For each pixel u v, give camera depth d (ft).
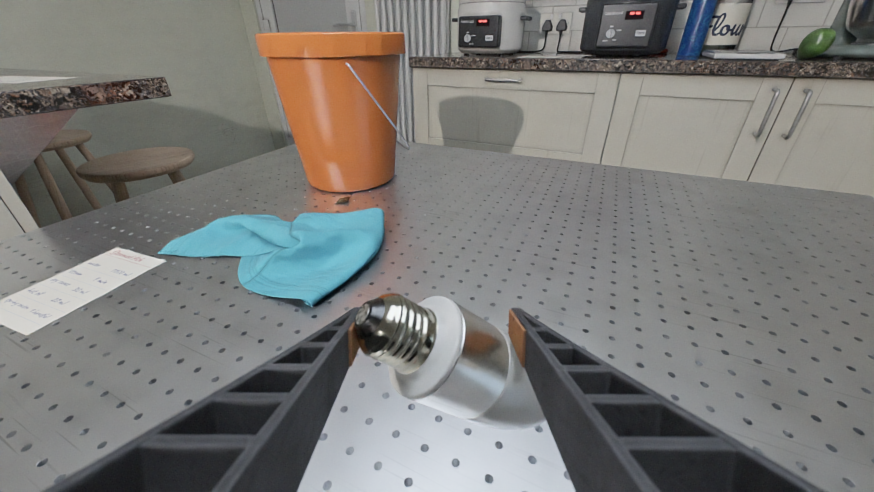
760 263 1.520
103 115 6.123
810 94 3.143
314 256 1.490
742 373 1.027
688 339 1.144
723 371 1.034
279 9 7.577
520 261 1.550
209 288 1.402
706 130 3.711
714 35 4.238
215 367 1.063
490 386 0.451
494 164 2.737
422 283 1.418
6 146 2.287
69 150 5.823
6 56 5.022
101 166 3.405
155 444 0.213
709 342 1.132
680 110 3.730
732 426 0.888
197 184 2.416
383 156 2.240
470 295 1.349
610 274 1.460
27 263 1.573
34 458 0.836
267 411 0.262
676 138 3.859
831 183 3.472
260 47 1.854
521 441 0.860
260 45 1.844
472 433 0.879
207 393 0.985
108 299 1.348
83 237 1.777
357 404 0.951
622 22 3.816
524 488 0.771
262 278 1.439
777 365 1.051
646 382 1.003
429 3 5.847
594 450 0.233
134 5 6.194
